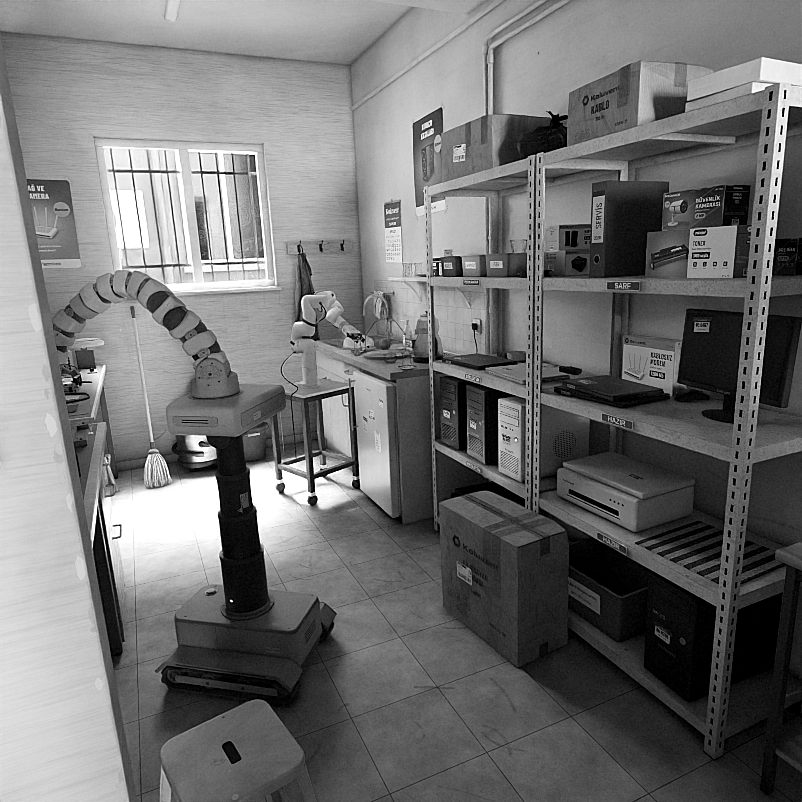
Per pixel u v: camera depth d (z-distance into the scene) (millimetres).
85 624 792
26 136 3998
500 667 2229
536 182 2172
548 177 2709
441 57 3505
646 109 1803
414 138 3940
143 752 1905
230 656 2150
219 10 3664
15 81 3917
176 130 4359
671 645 1902
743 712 1832
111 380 4506
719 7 1925
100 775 841
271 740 1338
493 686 2132
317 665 2285
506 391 2538
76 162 4143
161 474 4250
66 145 4100
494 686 2132
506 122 2528
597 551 2598
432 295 3099
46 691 788
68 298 4284
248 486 2145
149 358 4586
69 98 4055
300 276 4853
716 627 1709
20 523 736
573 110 2072
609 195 1990
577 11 2485
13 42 3873
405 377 3298
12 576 744
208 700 2124
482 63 3142
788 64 1532
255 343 4899
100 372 3993
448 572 2543
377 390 3408
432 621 2532
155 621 2619
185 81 4322
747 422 1536
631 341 2319
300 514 3685
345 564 3046
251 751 1310
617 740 1872
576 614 2368
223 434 1904
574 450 2666
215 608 2265
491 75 3039
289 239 4849
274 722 1391
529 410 2400
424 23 3630
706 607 1807
